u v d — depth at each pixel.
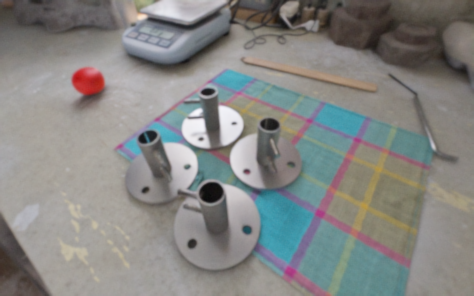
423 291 0.210
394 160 0.311
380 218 0.257
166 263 0.238
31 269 0.381
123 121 0.399
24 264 0.387
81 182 0.314
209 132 0.357
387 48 0.473
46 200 0.297
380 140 0.336
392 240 0.240
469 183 0.283
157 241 0.254
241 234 0.246
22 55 0.606
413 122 0.361
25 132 0.392
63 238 0.261
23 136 0.385
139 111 0.416
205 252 0.236
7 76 0.531
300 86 0.444
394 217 0.257
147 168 0.314
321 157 0.320
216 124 0.352
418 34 0.439
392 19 0.501
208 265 0.227
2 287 1.066
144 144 0.257
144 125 0.389
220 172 0.312
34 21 0.759
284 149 0.325
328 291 0.213
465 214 0.257
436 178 0.290
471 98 0.394
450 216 0.256
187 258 0.232
